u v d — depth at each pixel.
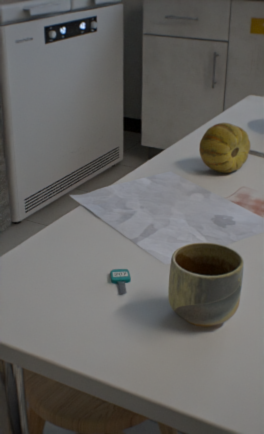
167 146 3.195
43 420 1.080
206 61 2.920
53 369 0.644
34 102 2.500
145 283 0.784
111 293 0.762
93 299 0.749
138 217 0.961
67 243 0.882
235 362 0.642
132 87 3.711
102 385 0.616
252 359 0.646
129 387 0.606
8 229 2.580
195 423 0.572
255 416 0.571
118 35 2.974
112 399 0.616
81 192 2.946
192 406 0.582
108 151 3.125
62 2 2.517
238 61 2.844
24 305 0.737
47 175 2.690
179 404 0.585
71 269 0.815
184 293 0.670
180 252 0.710
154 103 3.140
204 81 2.962
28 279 0.791
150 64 3.070
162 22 2.956
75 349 0.660
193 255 0.726
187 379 0.617
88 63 2.792
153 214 0.972
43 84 2.528
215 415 0.572
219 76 2.916
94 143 2.986
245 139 1.112
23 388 0.804
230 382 0.613
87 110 2.868
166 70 3.039
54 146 2.691
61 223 0.942
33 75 2.457
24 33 2.355
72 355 0.651
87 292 0.764
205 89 2.975
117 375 0.622
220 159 1.096
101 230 0.921
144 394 0.597
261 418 0.568
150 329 0.694
